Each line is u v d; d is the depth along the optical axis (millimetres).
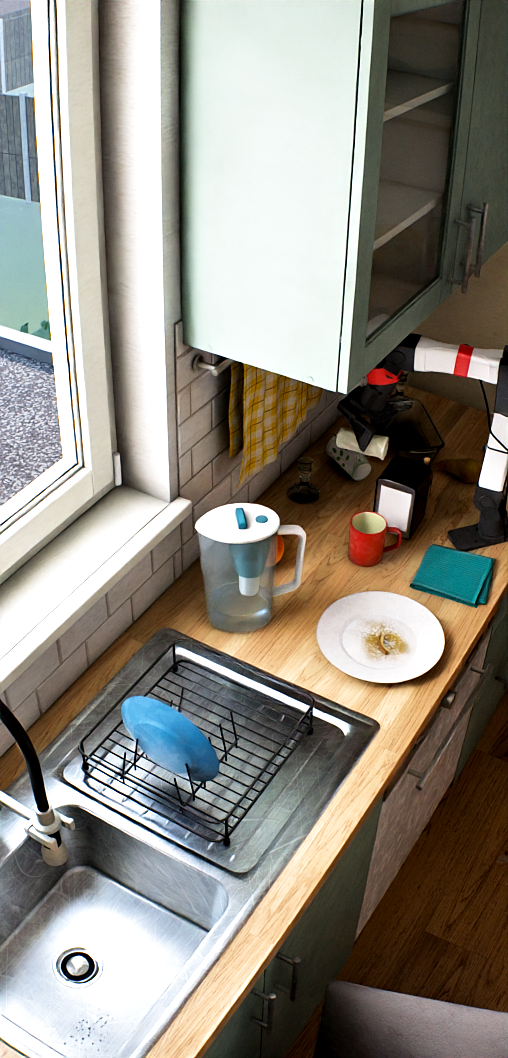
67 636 1859
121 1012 1585
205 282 1754
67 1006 1586
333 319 1661
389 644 2045
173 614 2101
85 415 1863
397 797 2052
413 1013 1611
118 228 1718
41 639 1735
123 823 1691
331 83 1415
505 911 2547
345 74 1395
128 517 2003
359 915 2228
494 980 2382
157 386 1883
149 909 1754
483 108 1859
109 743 1835
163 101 1532
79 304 1717
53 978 1627
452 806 2825
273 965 1642
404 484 2218
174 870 1663
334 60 1390
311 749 1841
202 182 1637
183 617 2095
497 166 2060
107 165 1651
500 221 2213
